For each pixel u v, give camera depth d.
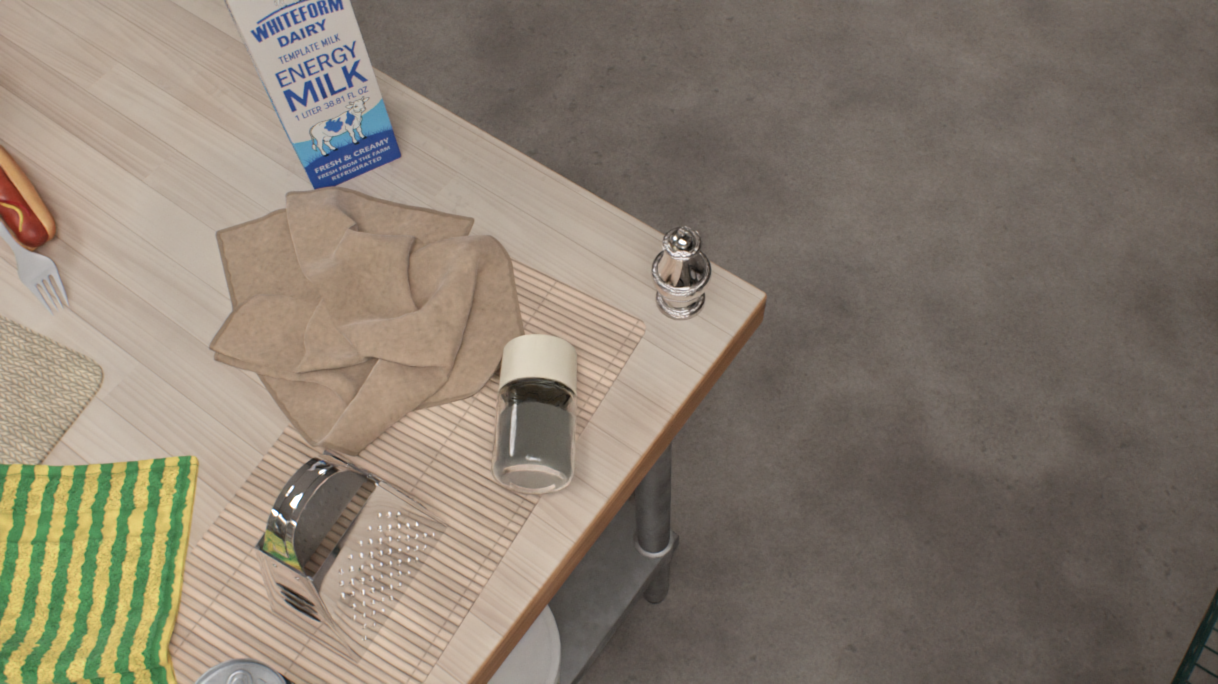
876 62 2.093
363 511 0.693
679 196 1.965
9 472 0.831
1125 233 1.889
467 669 0.756
